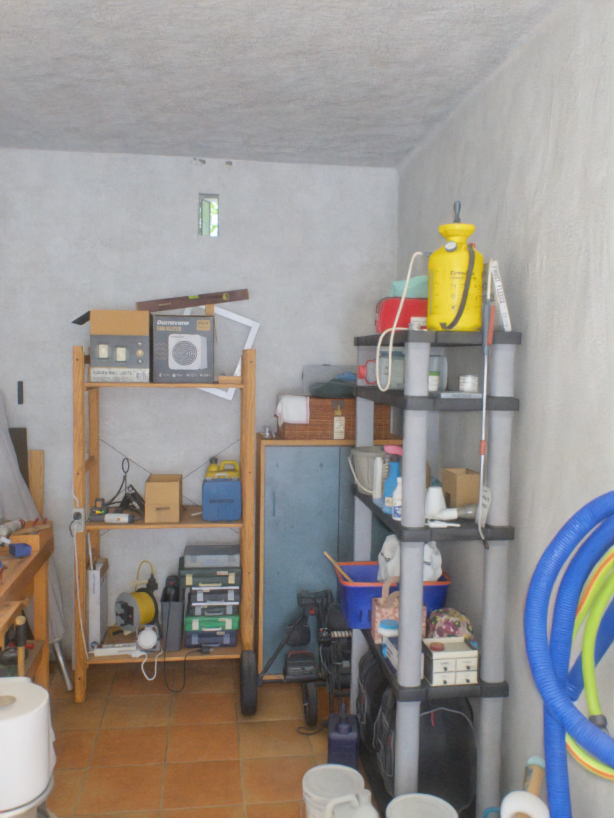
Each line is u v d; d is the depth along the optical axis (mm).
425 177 3677
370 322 4241
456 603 3168
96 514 3702
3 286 3960
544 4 2235
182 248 4073
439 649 2562
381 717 2872
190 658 3715
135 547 4154
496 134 2732
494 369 2468
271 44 2563
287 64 2730
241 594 4199
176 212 4055
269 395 4190
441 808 2408
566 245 2211
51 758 1984
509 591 2614
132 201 4019
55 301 4000
